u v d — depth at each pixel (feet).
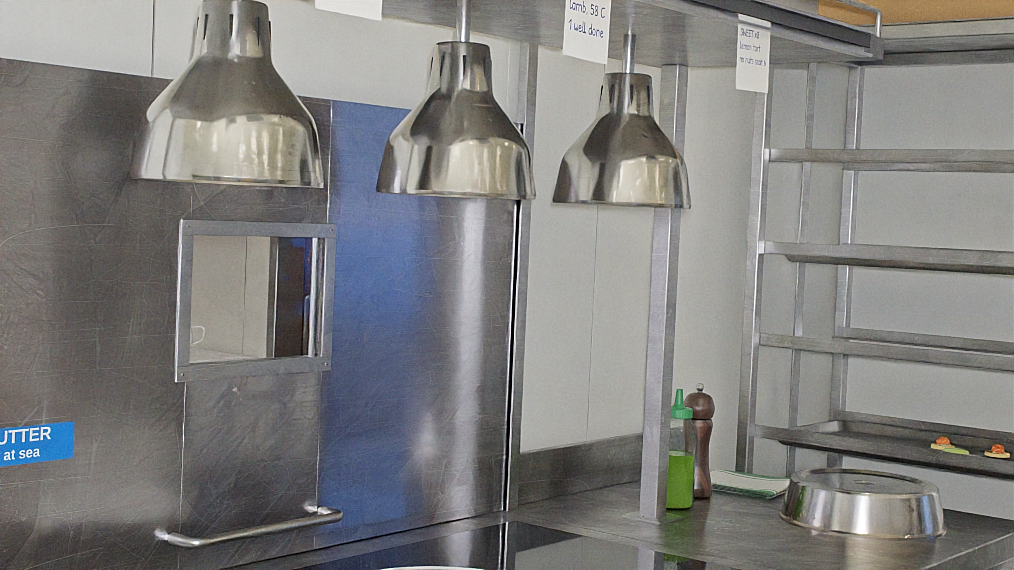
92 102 5.191
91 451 5.283
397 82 6.532
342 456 6.286
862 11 8.441
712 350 8.833
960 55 9.165
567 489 7.661
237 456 5.823
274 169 4.152
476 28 5.994
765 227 9.247
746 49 5.499
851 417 9.636
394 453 6.543
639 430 8.260
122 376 5.366
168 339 5.519
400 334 6.523
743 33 5.474
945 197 9.637
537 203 7.388
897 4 8.305
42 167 5.051
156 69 5.505
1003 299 9.401
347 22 6.266
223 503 5.782
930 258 8.104
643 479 7.146
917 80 9.753
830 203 9.928
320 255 6.153
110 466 5.351
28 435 5.075
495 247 7.008
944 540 6.973
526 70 7.084
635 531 6.846
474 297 6.909
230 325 14.194
